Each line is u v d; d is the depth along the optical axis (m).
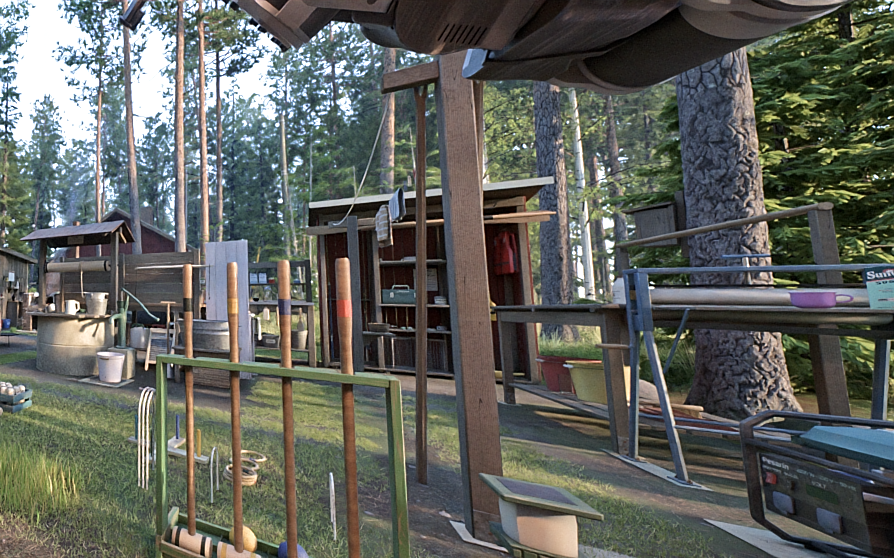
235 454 0.998
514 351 4.278
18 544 1.181
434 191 4.265
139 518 1.343
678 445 1.762
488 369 1.275
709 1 0.201
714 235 2.582
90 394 3.141
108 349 3.984
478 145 1.417
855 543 1.084
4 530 1.253
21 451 1.775
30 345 6.666
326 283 5.354
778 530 1.278
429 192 4.287
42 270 4.785
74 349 4.006
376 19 0.254
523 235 4.055
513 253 4.107
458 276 1.334
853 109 3.749
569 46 0.239
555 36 0.233
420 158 1.510
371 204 4.712
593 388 2.550
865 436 1.108
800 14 0.193
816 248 1.821
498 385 4.014
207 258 4.326
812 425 2.109
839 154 3.633
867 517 1.061
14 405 2.656
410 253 4.879
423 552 1.193
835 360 1.763
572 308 2.378
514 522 0.640
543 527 0.615
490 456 1.257
